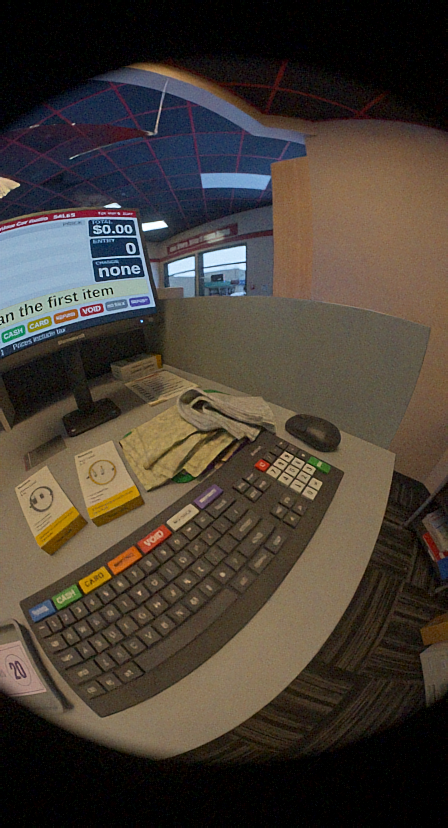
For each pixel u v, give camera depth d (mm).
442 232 413
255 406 373
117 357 711
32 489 208
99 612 101
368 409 326
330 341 330
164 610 119
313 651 84
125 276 334
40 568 131
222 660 86
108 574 137
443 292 618
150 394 523
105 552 159
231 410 344
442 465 924
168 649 85
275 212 1067
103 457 288
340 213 794
